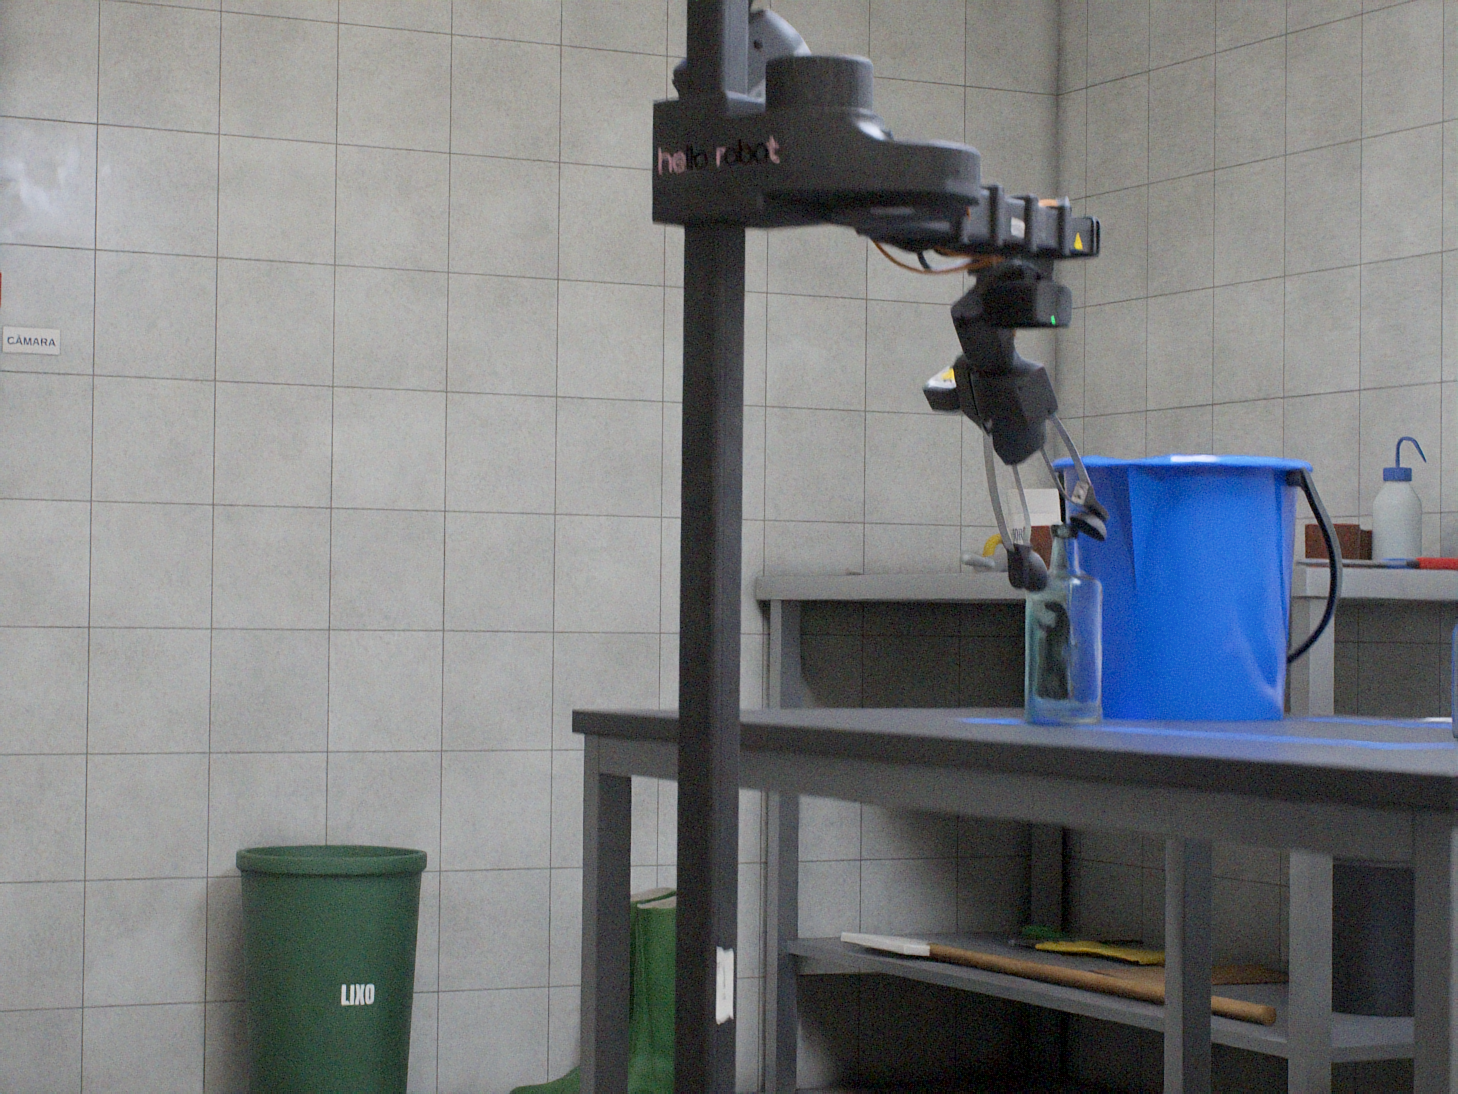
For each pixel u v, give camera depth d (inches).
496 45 210.10
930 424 224.53
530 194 211.01
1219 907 209.72
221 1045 200.42
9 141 195.38
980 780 103.89
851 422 221.66
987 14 227.26
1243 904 207.34
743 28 98.40
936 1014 223.89
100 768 197.24
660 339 215.13
